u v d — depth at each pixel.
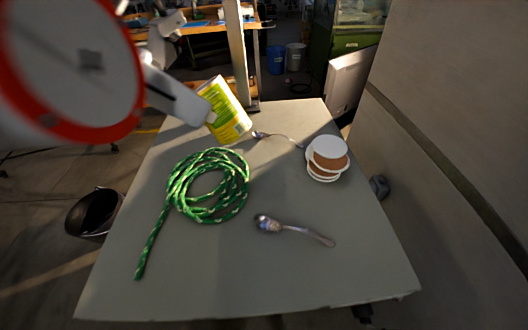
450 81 0.329
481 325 0.277
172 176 0.410
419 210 0.436
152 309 0.253
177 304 0.258
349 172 0.416
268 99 2.246
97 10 0.078
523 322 0.214
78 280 0.945
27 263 0.998
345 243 0.310
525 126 0.219
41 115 0.058
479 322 0.281
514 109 0.230
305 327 0.796
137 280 0.280
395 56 0.469
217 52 2.966
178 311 0.251
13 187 1.436
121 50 0.095
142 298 0.263
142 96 0.112
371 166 0.640
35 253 1.043
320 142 0.422
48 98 0.060
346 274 0.277
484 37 0.256
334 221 0.338
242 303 0.257
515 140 0.233
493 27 0.241
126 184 1.423
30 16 0.052
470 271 0.307
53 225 1.183
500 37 0.234
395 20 0.448
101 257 0.305
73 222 1.011
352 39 1.799
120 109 0.095
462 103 0.311
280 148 0.481
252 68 2.981
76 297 0.885
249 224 0.342
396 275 0.270
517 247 0.232
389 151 0.537
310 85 2.408
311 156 0.425
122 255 0.308
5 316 0.796
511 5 0.211
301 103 0.633
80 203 1.073
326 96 1.425
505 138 0.247
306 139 0.501
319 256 0.298
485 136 0.277
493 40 0.244
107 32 0.085
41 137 0.064
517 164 0.232
